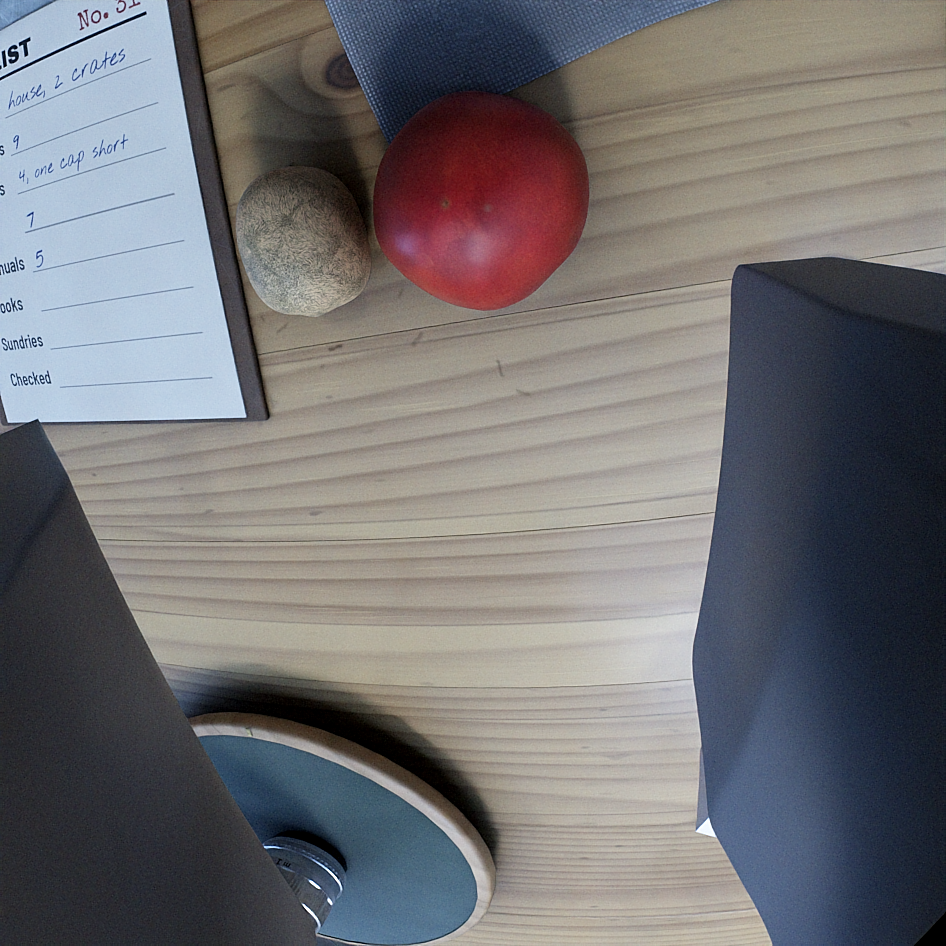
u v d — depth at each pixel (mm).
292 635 326
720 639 76
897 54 165
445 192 188
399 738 319
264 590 325
